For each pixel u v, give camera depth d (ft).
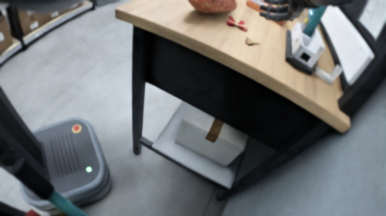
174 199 3.432
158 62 2.068
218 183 3.052
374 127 0.908
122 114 4.374
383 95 0.881
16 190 2.815
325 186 1.215
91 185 2.556
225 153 2.895
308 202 1.320
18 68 4.631
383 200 0.543
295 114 1.657
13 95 4.064
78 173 2.609
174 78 2.120
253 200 2.443
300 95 1.258
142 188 3.456
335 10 1.737
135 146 3.554
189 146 3.205
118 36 6.207
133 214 3.130
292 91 1.274
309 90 1.297
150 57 2.072
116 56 5.555
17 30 4.456
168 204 3.355
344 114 1.229
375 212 0.563
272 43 1.625
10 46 4.594
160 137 3.346
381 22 0.832
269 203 1.976
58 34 5.851
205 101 2.133
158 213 3.222
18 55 4.950
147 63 2.156
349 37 1.289
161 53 1.962
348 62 1.228
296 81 1.326
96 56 5.422
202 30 1.492
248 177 2.517
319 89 1.344
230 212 3.002
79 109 4.234
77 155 2.773
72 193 2.422
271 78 1.299
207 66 1.807
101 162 2.798
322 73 1.429
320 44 1.270
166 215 3.223
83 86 4.661
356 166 0.961
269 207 1.921
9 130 1.637
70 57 5.231
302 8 0.935
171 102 4.840
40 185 0.775
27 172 0.724
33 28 5.118
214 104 2.098
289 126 1.783
